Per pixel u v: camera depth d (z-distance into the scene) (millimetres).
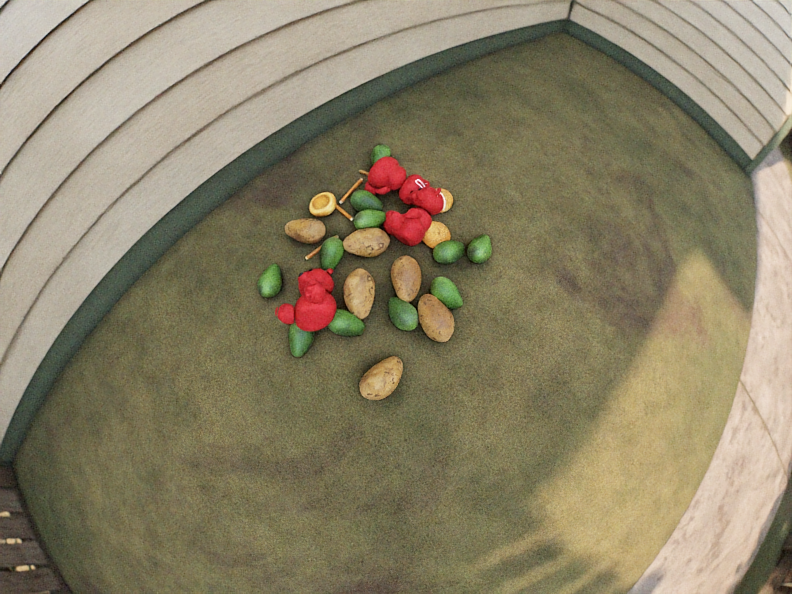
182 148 619
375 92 977
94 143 405
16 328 390
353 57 793
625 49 1244
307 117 859
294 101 774
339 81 828
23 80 166
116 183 515
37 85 204
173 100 509
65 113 305
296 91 754
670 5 768
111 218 561
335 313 653
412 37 870
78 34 215
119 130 447
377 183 776
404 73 994
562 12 1290
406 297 683
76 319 599
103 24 246
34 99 216
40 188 336
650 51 1119
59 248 454
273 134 814
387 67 908
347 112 962
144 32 330
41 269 424
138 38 336
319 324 612
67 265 502
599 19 1220
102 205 512
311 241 741
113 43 294
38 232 382
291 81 719
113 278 662
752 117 784
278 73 662
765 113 677
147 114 480
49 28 145
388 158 775
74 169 401
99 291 637
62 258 472
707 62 844
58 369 591
